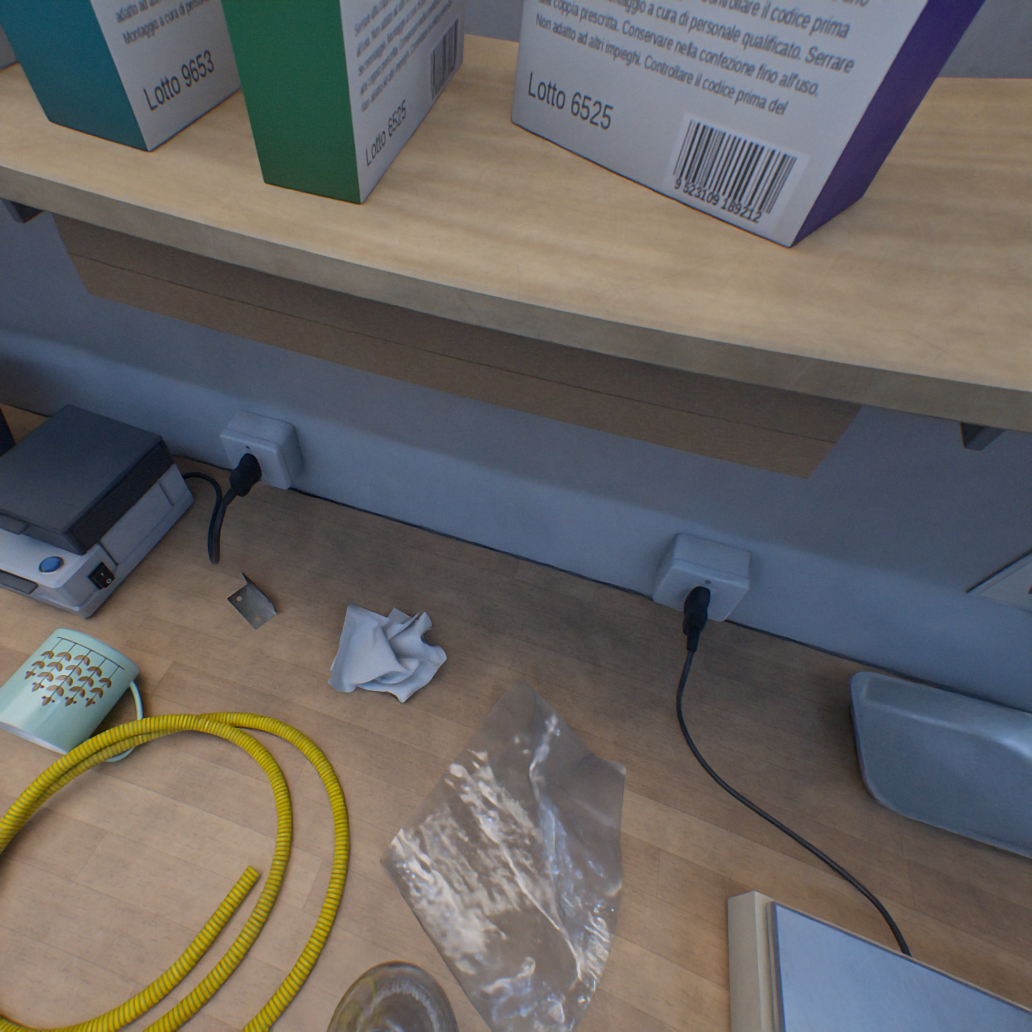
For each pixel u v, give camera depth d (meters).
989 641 0.644
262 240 0.252
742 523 0.626
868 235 0.252
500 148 0.297
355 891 0.586
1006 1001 0.494
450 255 0.245
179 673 0.705
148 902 0.582
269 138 0.256
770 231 0.248
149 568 0.786
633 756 0.660
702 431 0.368
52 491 0.689
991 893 0.608
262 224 0.254
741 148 0.242
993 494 0.519
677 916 0.582
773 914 0.512
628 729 0.676
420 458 0.719
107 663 0.634
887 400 0.217
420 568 0.792
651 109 0.258
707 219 0.261
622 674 0.713
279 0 0.221
